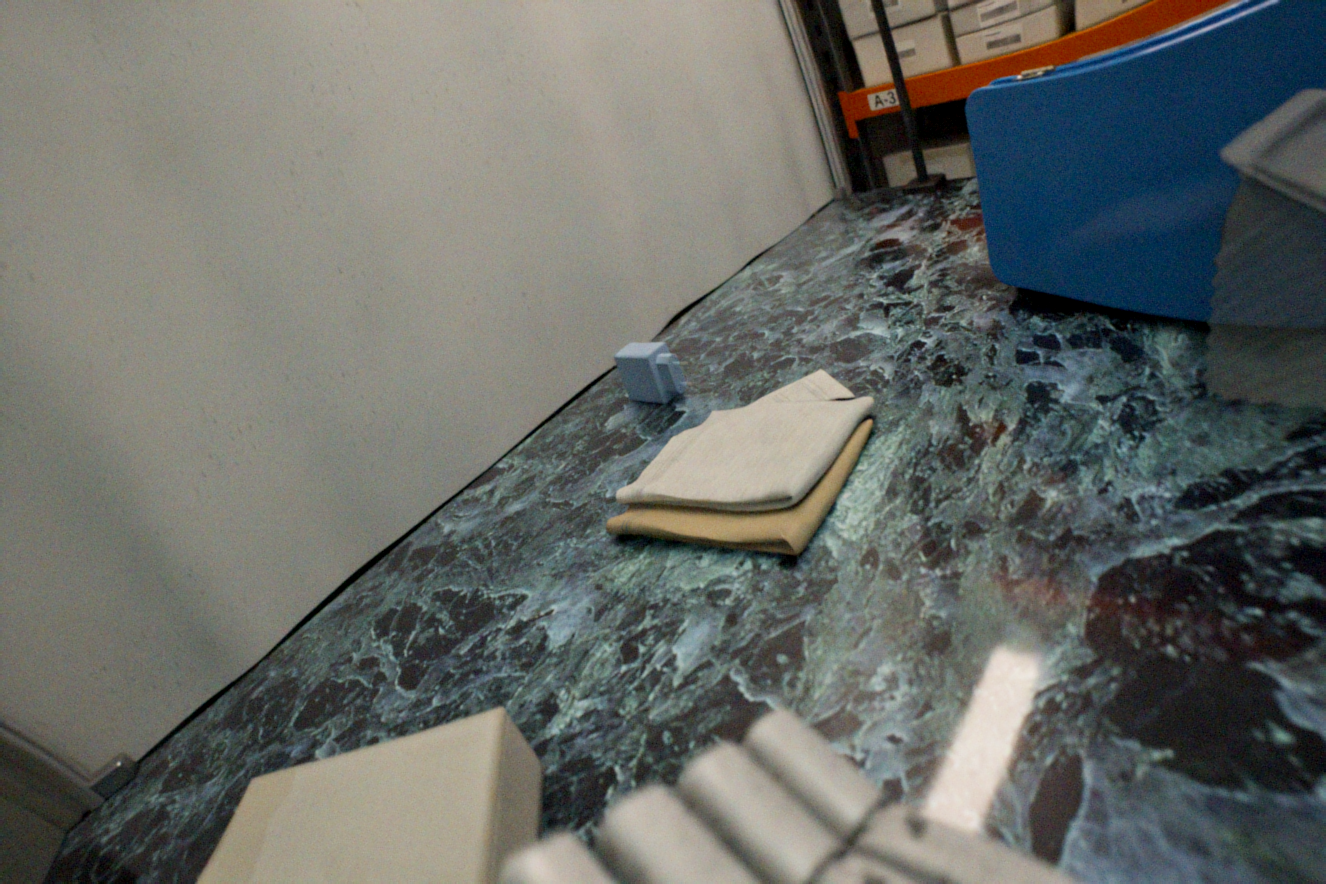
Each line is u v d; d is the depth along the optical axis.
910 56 0.996
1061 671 0.219
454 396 0.622
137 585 0.434
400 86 0.553
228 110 0.451
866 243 0.781
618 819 0.090
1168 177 0.330
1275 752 0.170
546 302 0.695
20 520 0.388
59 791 0.391
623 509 0.478
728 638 0.325
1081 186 0.388
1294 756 0.169
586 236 0.713
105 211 0.405
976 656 0.247
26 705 0.392
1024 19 0.825
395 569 0.545
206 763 0.395
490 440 0.654
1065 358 0.394
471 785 0.241
